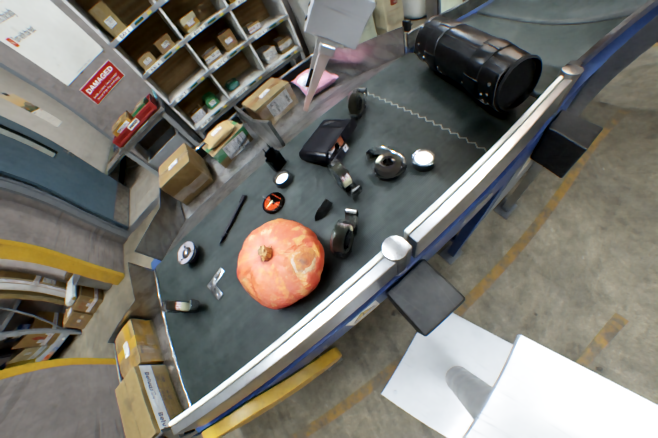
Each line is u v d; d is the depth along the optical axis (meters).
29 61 0.998
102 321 1.917
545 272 0.881
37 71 1.026
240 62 1.841
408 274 0.386
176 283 0.566
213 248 0.566
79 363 1.086
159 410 0.510
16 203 1.306
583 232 0.861
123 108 1.500
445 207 0.306
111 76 1.272
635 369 0.616
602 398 0.215
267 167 0.619
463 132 0.449
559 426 0.219
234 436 1.054
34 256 1.260
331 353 0.513
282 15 1.521
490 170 0.302
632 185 0.832
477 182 0.303
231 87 1.767
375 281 0.303
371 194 0.466
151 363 0.637
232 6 1.238
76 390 0.977
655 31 0.327
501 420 0.251
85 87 1.196
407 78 0.581
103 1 0.907
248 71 1.886
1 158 1.307
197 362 0.446
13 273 1.532
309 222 0.492
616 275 0.735
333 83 0.993
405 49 0.633
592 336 0.695
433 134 0.473
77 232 1.746
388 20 1.990
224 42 1.455
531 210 1.010
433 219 0.305
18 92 2.009
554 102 0.311
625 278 0.718
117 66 1.258
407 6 2.016
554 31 0.476
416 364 0.932
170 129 1.811
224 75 1.843
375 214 0.444
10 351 1.986
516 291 0.905
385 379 0.959
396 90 0.574
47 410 0.854
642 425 0.201
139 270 0.608
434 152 0.454
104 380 1.167
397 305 0.373
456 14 0.612
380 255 0.309
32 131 1.649
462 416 0.776
